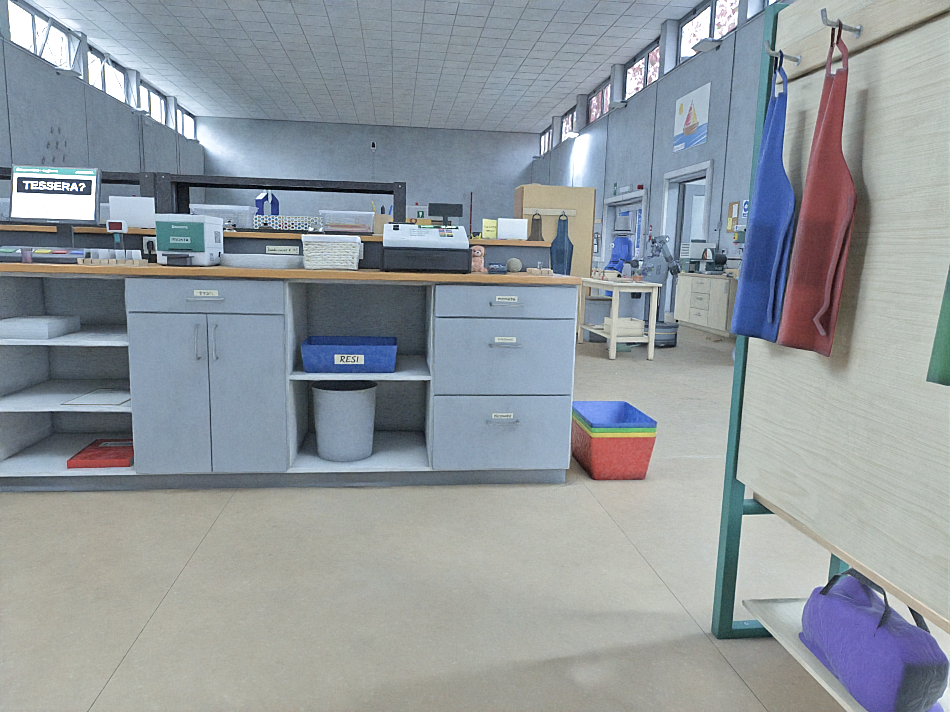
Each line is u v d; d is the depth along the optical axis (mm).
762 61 1575
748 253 1465
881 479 1194
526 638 1751
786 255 1419
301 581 2017
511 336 2759
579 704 1499
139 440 2639
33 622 1761
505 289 2725
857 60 1266
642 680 1590
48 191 2748
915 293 1120
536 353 2783
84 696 1480
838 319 1313
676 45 12326
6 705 1444
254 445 2698
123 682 1530
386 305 3273
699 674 1619
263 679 1555
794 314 1290
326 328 3254
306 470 2760
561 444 2859
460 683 1560
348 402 2796
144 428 2634
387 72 16440
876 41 1206
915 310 1119
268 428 2694
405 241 2725
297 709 1457
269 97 19546
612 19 12339
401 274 2645
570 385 2823
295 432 2886
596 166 16511
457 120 22166
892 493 1167
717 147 10290
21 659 1604
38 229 2978
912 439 1123
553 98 18678
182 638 1708
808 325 1287
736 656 1697
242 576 2038
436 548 2268
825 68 1360
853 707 1342
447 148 23773
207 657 1632
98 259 2515
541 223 7791
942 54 1068
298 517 2496
